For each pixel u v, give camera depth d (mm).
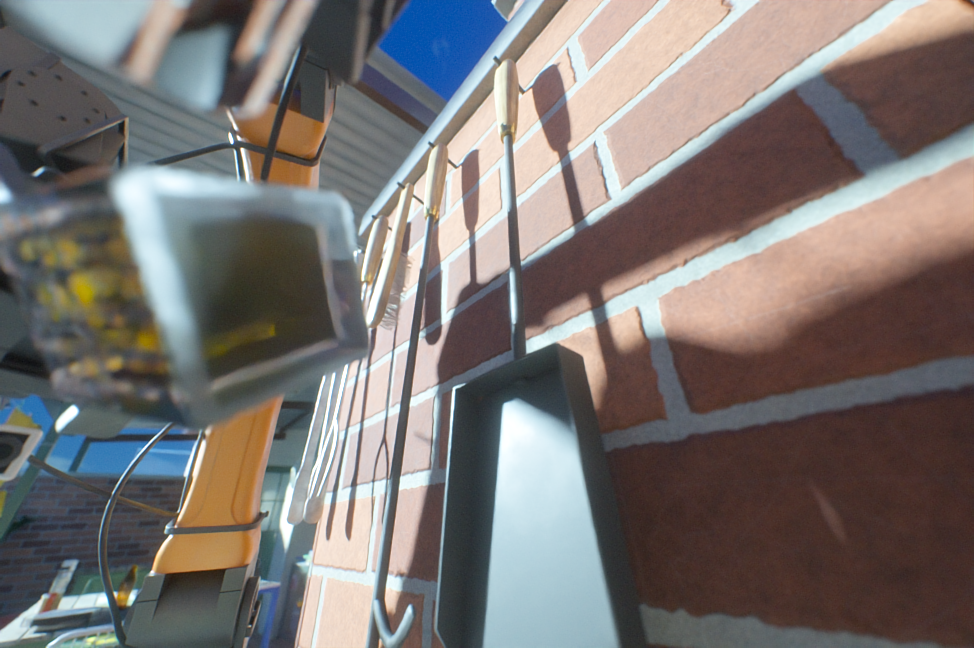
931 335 129
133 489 4788
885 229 147
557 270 288
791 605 134
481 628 183
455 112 537
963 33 148
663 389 195
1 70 191
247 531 304
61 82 206
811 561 134
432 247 492
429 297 450
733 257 189
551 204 321
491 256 370
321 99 238
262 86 64
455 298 399
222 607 281
